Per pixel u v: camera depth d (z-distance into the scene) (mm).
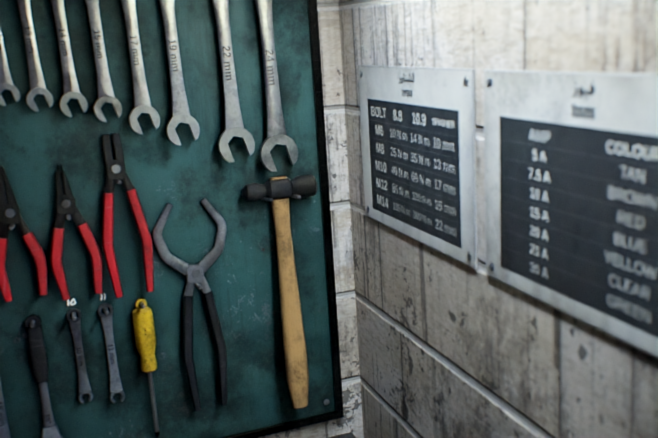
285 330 1096
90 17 960
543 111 678
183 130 1036
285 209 1078
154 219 1048
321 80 1081
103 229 1009
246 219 1092
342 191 1154
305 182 1079
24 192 985
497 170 760
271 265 1120
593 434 683
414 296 991
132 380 1084
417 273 973
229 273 1100
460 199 837
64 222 996
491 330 821
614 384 646
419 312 984
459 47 800
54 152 987
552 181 680
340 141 1137
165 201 1048
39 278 993
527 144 707
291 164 1076
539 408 757
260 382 1152
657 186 565
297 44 1065
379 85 994
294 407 1114
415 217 949
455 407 927
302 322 1105
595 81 611
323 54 1101
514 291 768
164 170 1039
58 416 1059
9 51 947
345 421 1239
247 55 1045
